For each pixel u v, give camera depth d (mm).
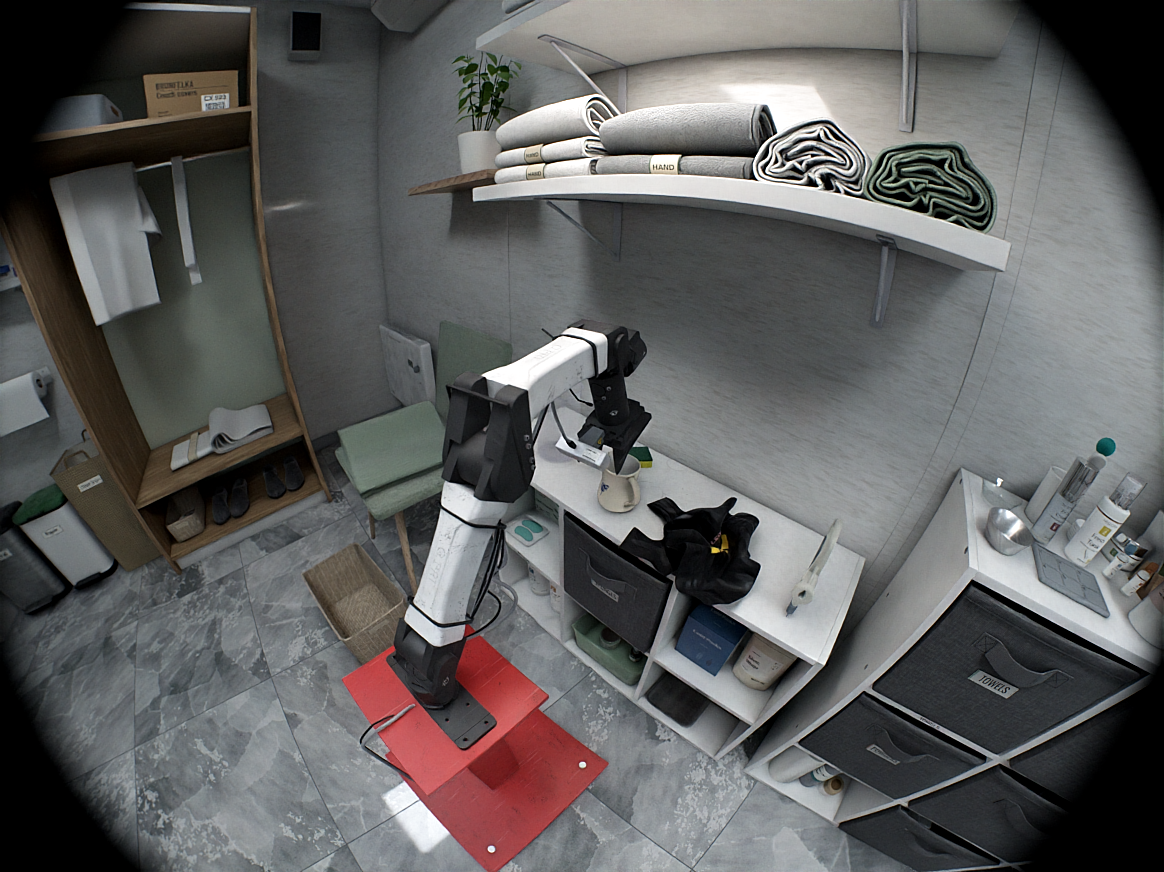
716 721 893
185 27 497
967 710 310
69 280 650
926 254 367
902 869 414
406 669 443
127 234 723
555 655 1114
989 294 369
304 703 837
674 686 1002
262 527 1426
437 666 415
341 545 1429
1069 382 302
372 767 725
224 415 1350
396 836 575
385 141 1467
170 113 621
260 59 902
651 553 694
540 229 1007
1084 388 285
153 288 885
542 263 1052
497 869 538
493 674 528
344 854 500
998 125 256
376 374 2142
